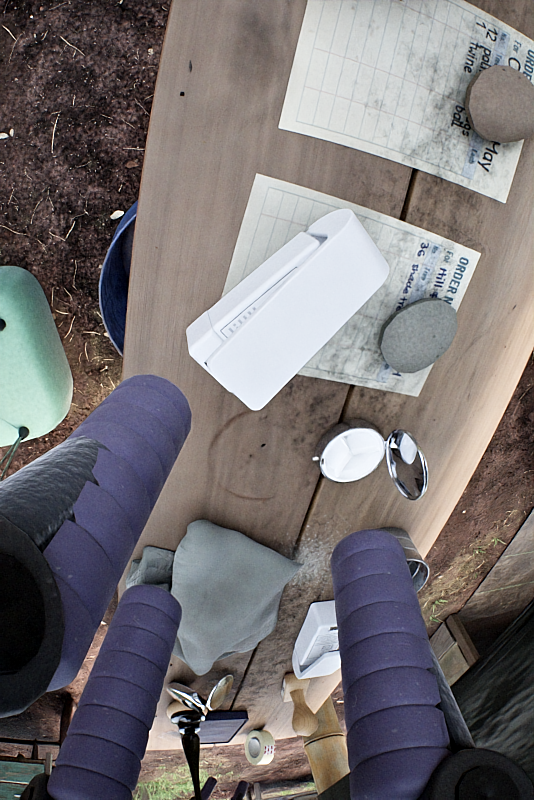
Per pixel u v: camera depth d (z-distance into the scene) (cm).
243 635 32.8
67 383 114.4
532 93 18.3
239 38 17.2
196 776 41.3
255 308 21.8
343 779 45.9
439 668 5.4
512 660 26.6
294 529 34.9
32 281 102.8
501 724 25.9
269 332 20.1
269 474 31.3
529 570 238.6
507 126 19.2
